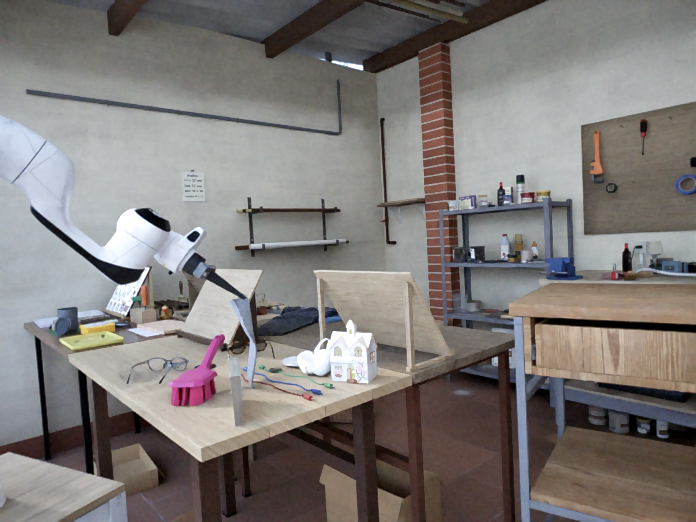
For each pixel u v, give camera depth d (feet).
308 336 6.178
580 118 10.417
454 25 12.373
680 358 3.460
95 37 9.695
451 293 12.904
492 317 11.309
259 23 11.464
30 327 8.271
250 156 12.042
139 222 3.463
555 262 8.781
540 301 4.143
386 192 15.011
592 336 3.782
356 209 14.430
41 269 9.084
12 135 2.908
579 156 10.493
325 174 13.638
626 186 9.782
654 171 9.385
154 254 3.617
